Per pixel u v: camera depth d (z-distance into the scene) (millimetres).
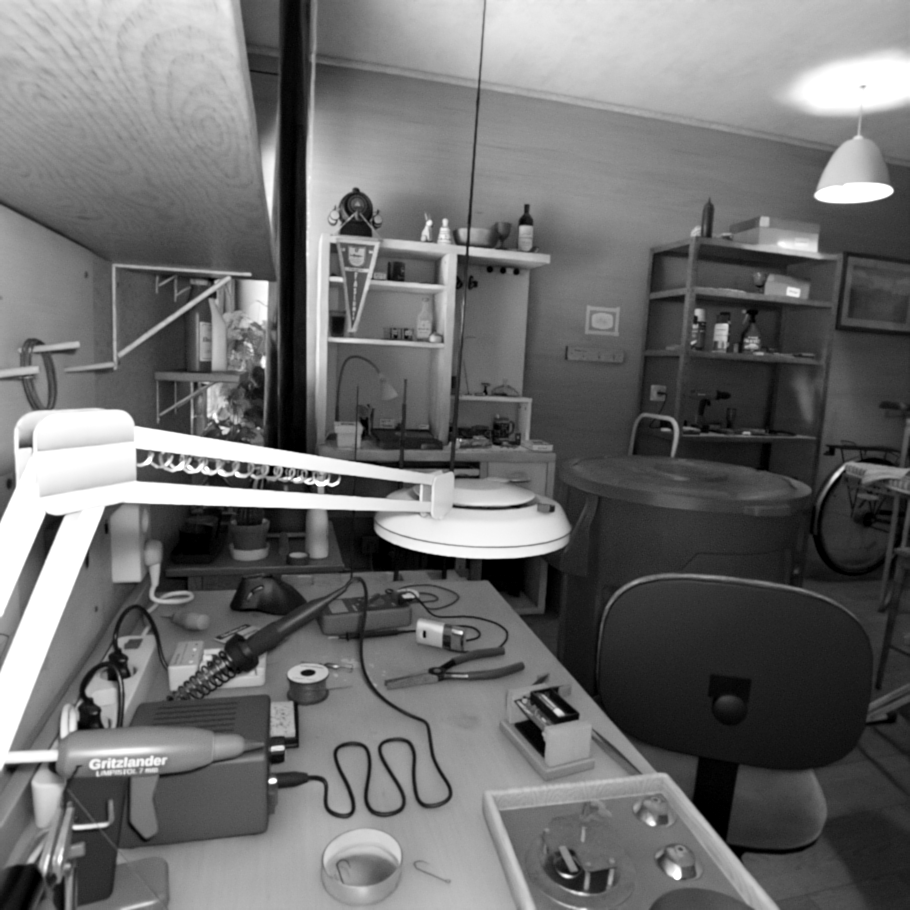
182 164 392
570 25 2494
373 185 3007
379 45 2738
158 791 497
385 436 2904
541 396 3380
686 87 2985
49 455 218
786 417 3800
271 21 2566
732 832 1005
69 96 287
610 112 3247
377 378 3114
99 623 807
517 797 574
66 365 677
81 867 426
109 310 880
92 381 770
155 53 243
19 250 550
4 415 528
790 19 2339
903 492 1806
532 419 3387
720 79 2877
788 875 1448
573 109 3196
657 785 603
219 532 1480
